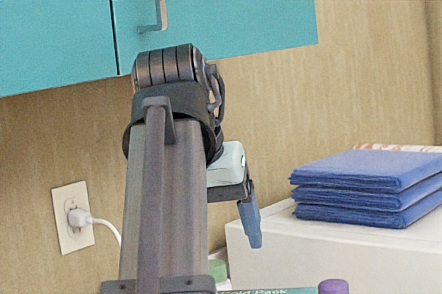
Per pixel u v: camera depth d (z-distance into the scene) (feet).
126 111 4.319
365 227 4.360
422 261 3.876
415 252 3.894
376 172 4.301
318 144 5.758
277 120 5.366
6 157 3.724
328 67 5.821
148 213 1.730
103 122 4.195
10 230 3.754
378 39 6.381
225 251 4.953
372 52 6.311
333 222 4.529
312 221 4.596
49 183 3.933
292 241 4.407
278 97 5.365
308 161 5.669
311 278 4.371
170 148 2.118
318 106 5.738
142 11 2.919
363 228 4.345
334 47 5.875
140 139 2.159
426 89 7.095
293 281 4.462
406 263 3.942
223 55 3.282
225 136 4.962
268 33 3.507
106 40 2.792
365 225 4.375
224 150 2.671
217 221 4.938
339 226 4.435
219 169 2.609
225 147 2.687
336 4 5.879
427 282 3.879
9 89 2.484
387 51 6.503
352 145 6.122
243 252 4.669
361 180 4.323
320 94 5.752
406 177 4.209
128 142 2.277
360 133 6.208
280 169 5.416
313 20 3.773
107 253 4.250
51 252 3.954
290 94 5.468
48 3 2.584
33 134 3.845
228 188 2.651
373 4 6.306
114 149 4.264
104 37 2.784
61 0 2.625
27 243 3.835
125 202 1.980
